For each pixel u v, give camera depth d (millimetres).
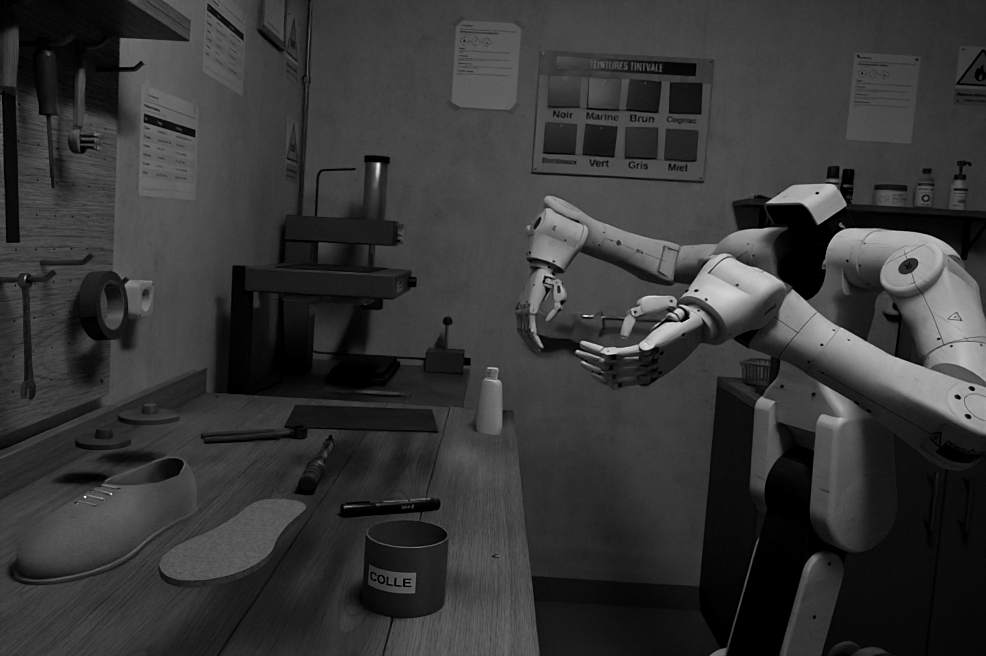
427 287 2911
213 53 1906
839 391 1141
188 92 1773
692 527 2954
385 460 1438
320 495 1228
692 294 1107
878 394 1104
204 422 1640
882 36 2812
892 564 2408
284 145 2587
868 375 1108
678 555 2963
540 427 2939
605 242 1832
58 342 1268
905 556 2405
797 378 1498
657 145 2835
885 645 2427
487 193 2881
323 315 2926
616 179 2868
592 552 2969
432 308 2916
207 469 1327
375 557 855
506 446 1584
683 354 1096
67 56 1239
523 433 2942
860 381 1112
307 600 877
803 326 1144
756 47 2824
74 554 895
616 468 2944
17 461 1166
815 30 2815
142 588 884
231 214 2115
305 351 2604
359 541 1054
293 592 895
